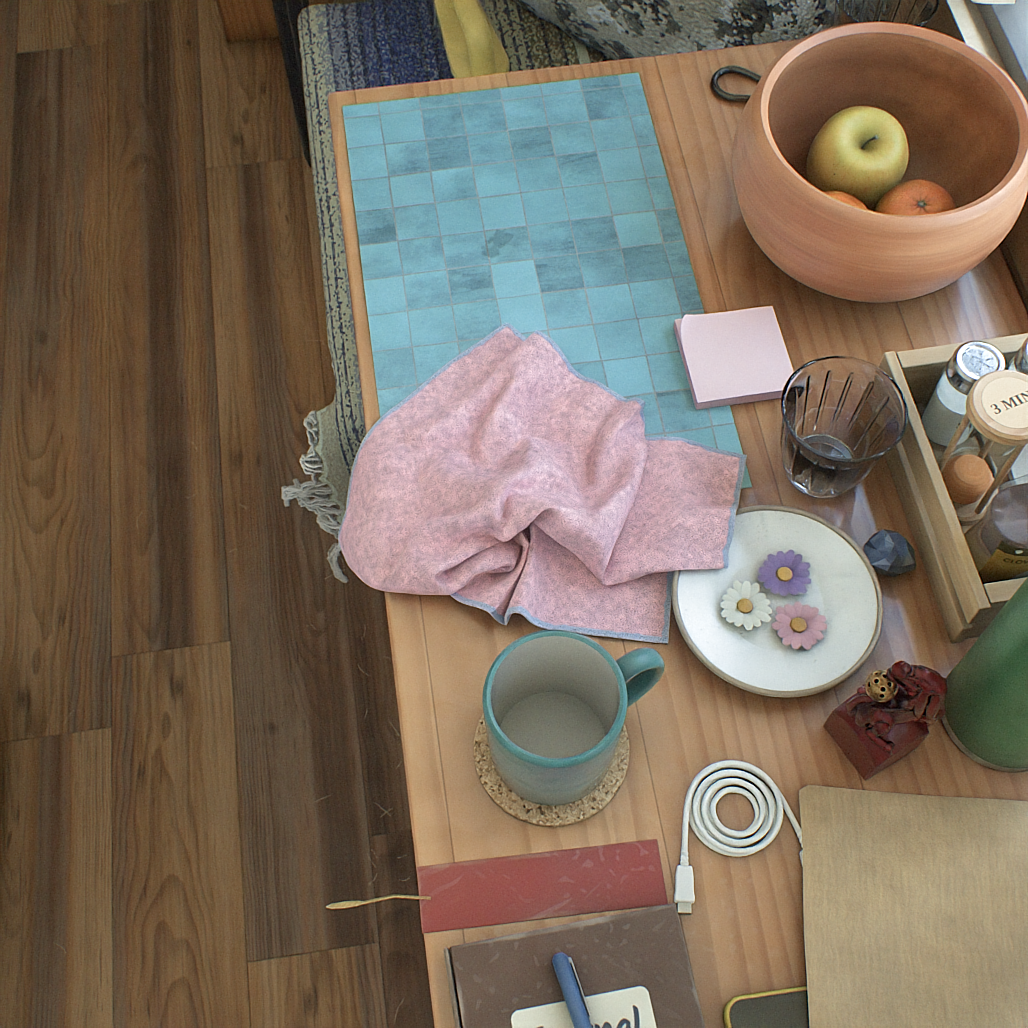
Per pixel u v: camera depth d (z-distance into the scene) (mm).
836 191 983
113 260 1967
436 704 850
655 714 846
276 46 2180
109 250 1977
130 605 1696
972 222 884
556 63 1445
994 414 803
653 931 764
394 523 907
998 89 942
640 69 1122
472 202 1050
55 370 1872
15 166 2057
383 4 1513
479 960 757
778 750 834
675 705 848
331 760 1595
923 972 766
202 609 1692
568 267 1018
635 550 883
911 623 875
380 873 1530
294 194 2026
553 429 943
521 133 1085
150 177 2045
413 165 1069
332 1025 1451
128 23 2208
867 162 969
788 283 1011
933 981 763
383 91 1111
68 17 2216
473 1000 746
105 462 1799
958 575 838
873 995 755
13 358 1882
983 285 1009
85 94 2131
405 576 871
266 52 2174
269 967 1481
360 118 1094
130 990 1470
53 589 1707
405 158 1073
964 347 867
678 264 1019
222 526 1750
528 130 1087
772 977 768
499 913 786
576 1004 735
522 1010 743
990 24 1048
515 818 814
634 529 895
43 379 1865
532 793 786
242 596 1701
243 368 1871
